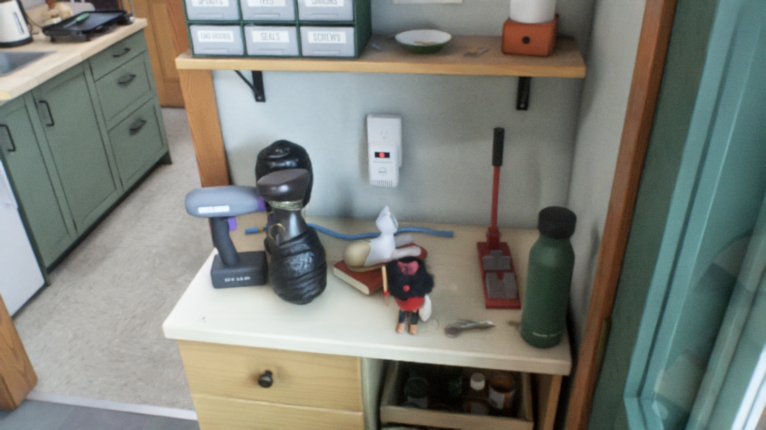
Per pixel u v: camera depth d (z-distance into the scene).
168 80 4.656
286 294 1.198
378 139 1.399
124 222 3.307
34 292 2.724
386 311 1.233
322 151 1.467
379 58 1.149
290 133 1.456
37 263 2.767
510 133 1.368
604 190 1.014
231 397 1.340
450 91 1.341
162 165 3.894
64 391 2.273
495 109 1.345
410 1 1.256
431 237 1.458
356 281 1.286
